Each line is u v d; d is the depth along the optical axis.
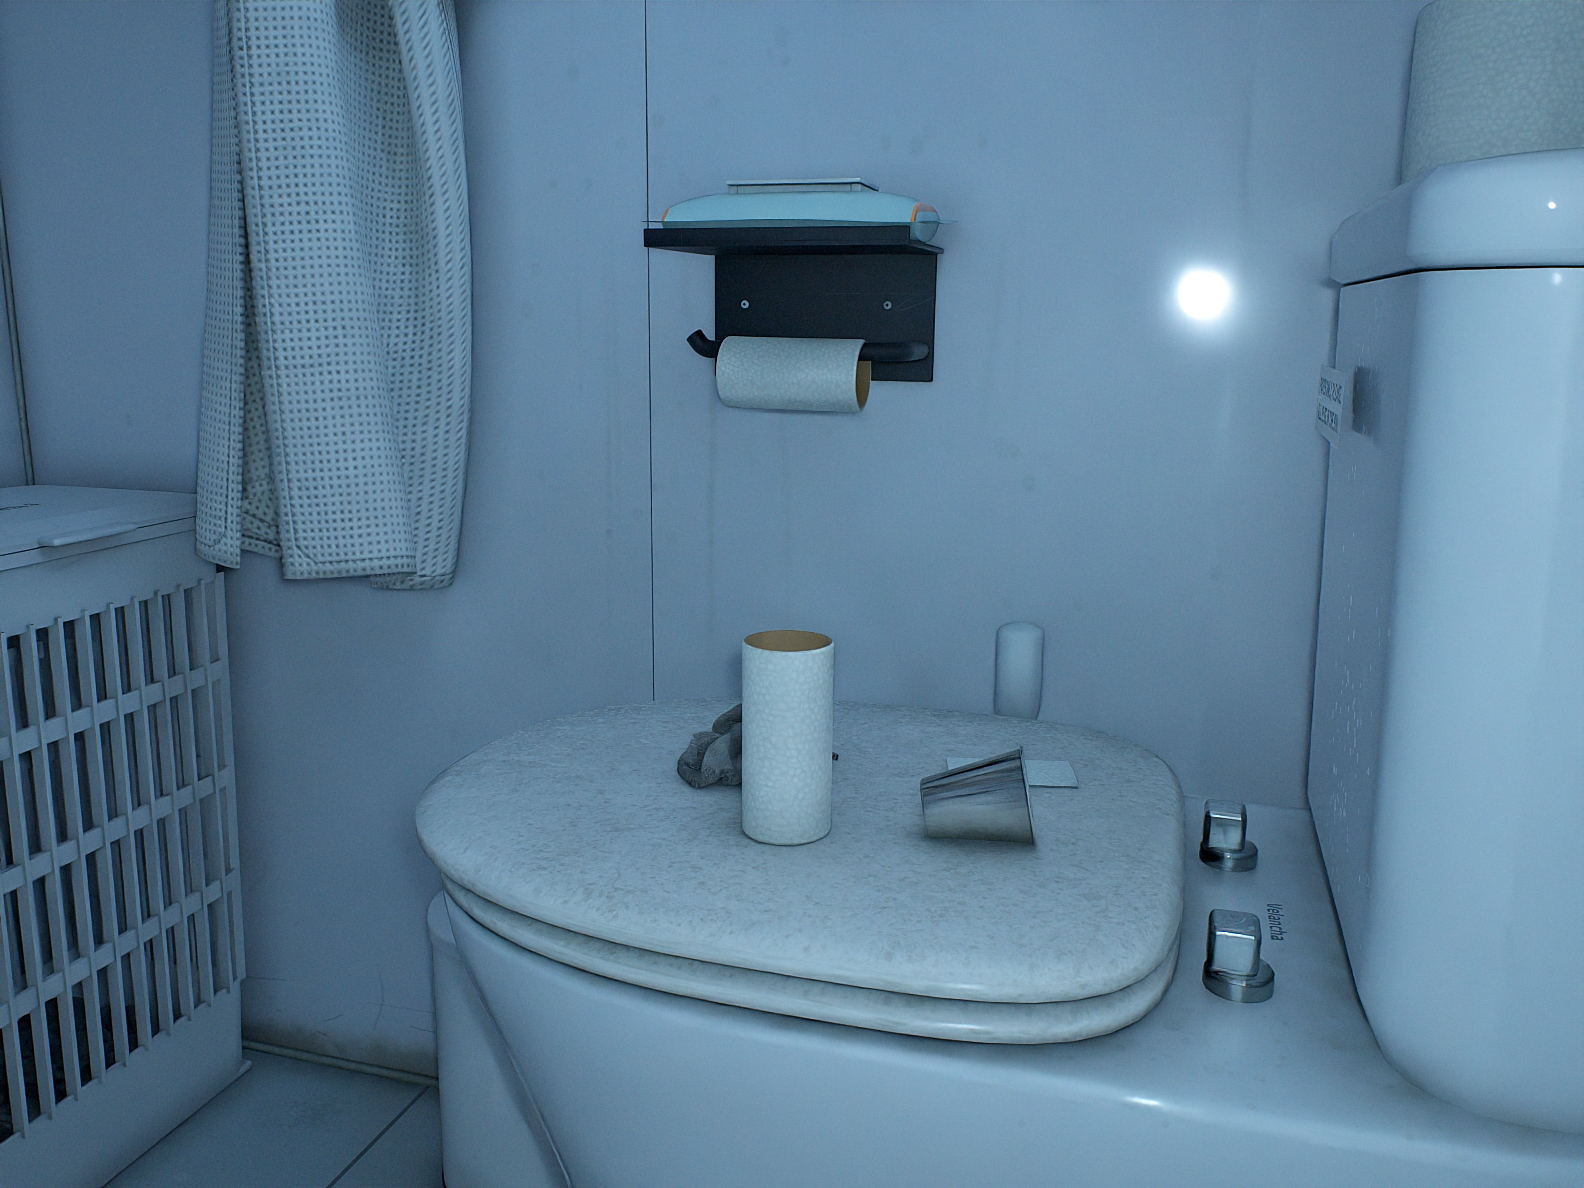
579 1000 0.611
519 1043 0.665
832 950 0.553
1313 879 0.723
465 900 0.653
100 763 1.018
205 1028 1.167
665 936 0.571
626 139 0.981
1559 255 0.424
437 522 1.053
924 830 0.666
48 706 1.217
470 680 1.118
